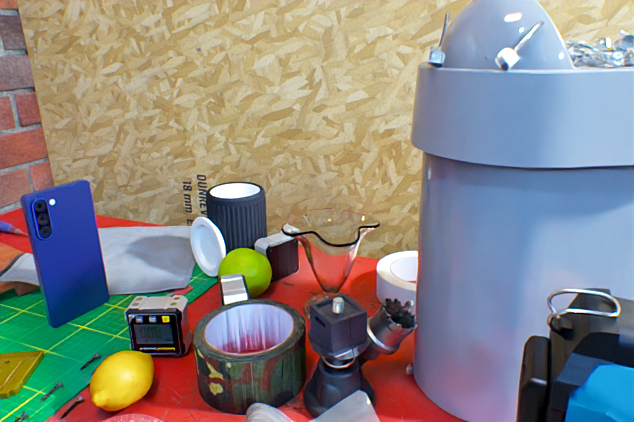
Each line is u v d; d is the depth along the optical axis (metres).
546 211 0.362
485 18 0.354
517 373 0.410
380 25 0.732
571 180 0.355
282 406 0.461
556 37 0.332
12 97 1.010
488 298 0.394
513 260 0.378
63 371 0.512
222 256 0.663
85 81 0.987
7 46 0.986
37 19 0.986
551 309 0.210
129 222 0.918
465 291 0.403
